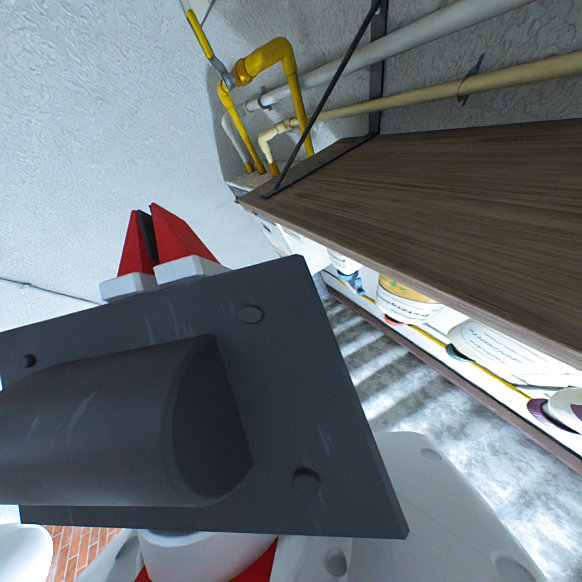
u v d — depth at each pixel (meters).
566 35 0.157
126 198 0.641
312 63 0.322
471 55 0.199
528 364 0.172
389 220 0.183
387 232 0.174
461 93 0.211
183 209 0.747
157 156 0.597
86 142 0.512
